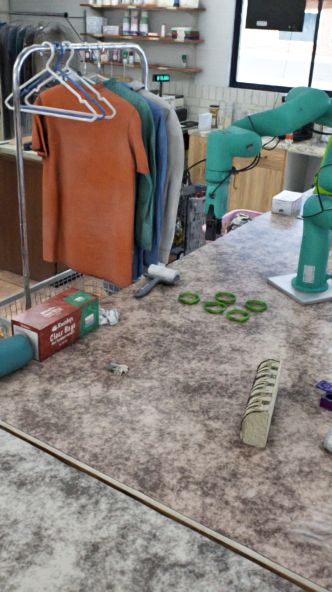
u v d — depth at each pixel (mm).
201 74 5242
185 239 4611
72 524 1089
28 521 1092
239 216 3548
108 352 1653
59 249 2451
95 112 1887
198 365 1609
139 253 2375
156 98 2201
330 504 1164
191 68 5228
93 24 5506
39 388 1484
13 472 1206
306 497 1179
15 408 1406
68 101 2143
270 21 4798
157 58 5431
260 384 1380
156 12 5291
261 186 4730
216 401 1462
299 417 1415
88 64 5870
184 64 5233
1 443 1285
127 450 1285
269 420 1318
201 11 5059
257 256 2364
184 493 1176
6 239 4331
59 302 1696
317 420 1407
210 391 1500
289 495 1182
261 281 2140
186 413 1413
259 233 2619
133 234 2283
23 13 5710
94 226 2270
